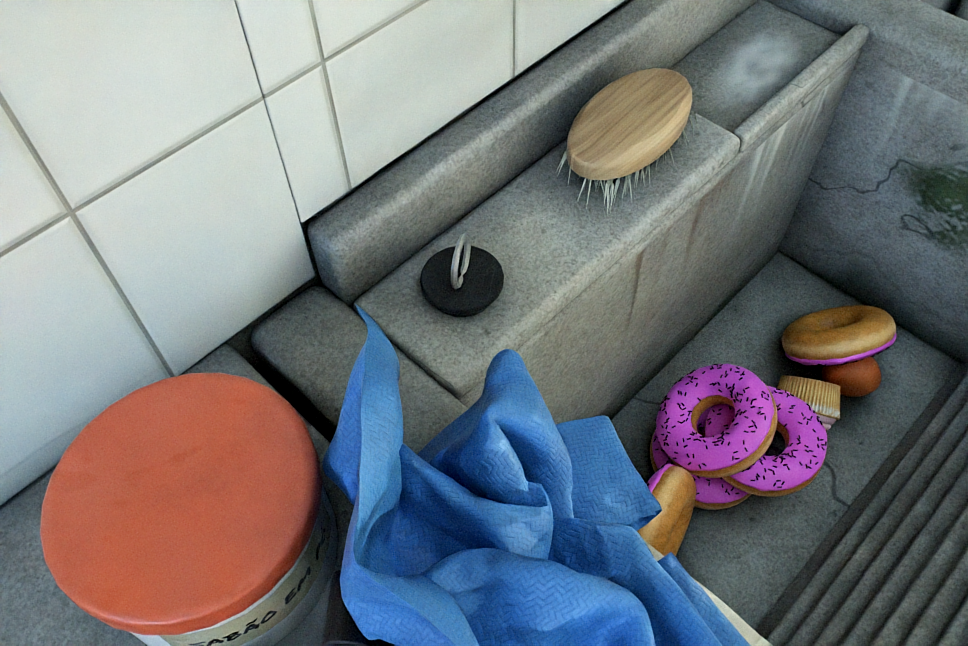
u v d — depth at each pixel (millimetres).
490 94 589
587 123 568
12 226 367
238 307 511
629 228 574
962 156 712
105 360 455
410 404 495
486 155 565
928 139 726
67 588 350
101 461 383
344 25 442
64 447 470
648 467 794
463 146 550
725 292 862
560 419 694
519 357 426
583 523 395
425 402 495
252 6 393
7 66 326
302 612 414
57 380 438
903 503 711
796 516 763
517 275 551
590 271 556
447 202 563
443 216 570
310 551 391
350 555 308
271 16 404
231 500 370
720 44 718
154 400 401
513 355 424
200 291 478
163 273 449
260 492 372
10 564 443
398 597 302
